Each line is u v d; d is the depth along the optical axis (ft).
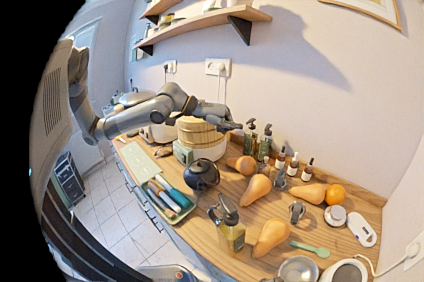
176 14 1.958
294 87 1.698
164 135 2.134
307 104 1.708
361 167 1.629
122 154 1.900
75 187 2.740
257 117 2.150
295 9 1.183
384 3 0.465
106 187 4.241
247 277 0.963
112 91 4.535
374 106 1.272
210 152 1.898
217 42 1.905
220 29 1.771
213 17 1.259
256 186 1.577
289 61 1.577
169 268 2.242
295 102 1.776
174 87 1.229
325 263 1.062
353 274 0.814
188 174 1.503
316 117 1.717
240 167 1.841
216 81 2.241
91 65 2.825
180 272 2.244
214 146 1.894
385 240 1.078
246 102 2.136
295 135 1.965
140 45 2.251
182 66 2.487
